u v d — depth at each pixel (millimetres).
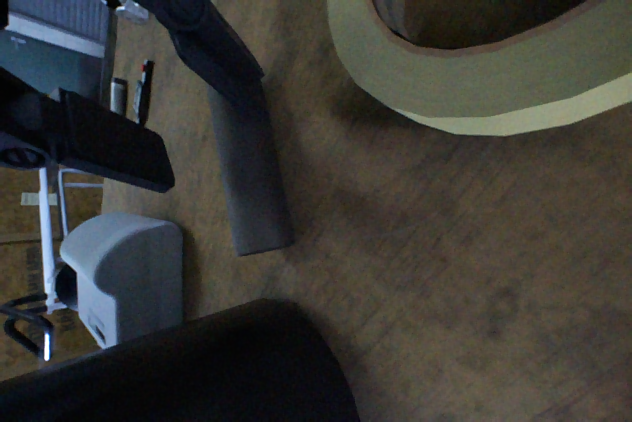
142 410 77
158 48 290
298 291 148
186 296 258
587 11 52
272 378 99
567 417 74
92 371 85
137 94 317
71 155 84
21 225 1798
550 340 76
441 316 96
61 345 1345
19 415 69
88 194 2296
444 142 94
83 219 2053
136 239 226
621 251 66
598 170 68
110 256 212
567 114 64
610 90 54
